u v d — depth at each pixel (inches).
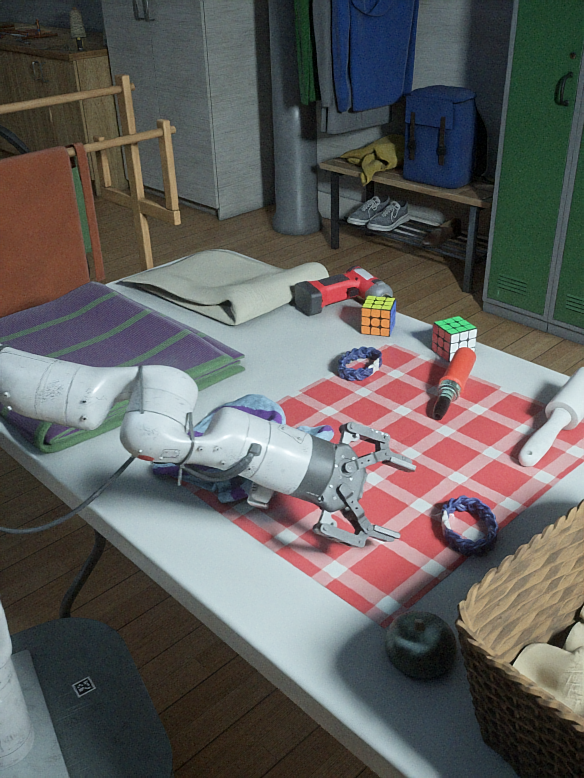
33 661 54.48
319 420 48.02
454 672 31.74
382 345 56.37
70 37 198.59
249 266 68.81
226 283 65.97
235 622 34.36
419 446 45.36
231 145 165.92
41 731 49.24
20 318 60.10
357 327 58.99
